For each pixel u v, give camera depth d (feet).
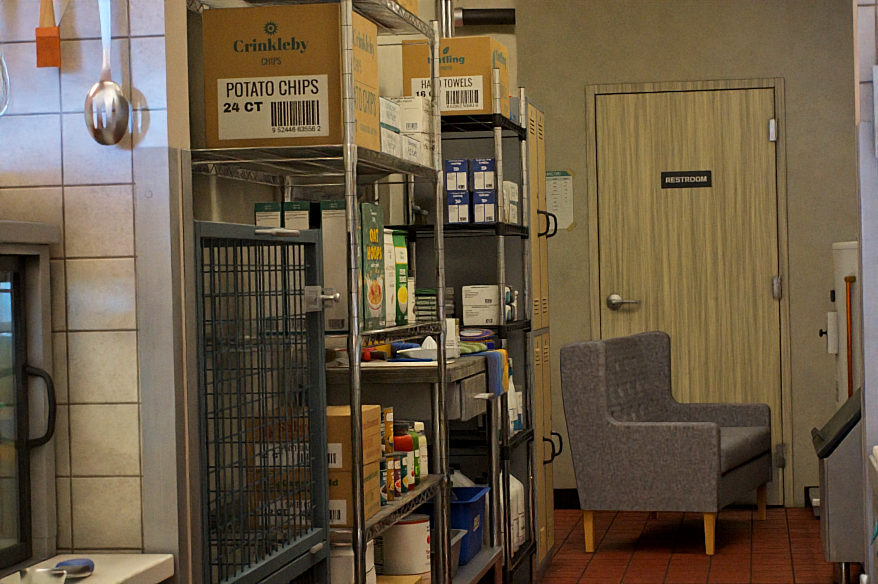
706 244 32.084
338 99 14.116
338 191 20.828
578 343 27.291
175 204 9.940
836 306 28.812
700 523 30.207
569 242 32.405
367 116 14.974
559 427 32.468
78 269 9.922
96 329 9.912
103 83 9.690
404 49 22.372
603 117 32.303
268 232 11.744
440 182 17.812
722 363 32.070
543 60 32.429
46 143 9.938
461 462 24.784
